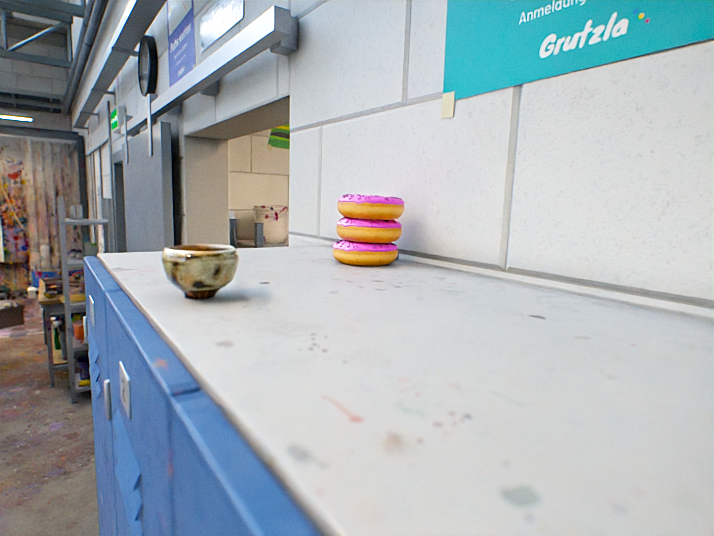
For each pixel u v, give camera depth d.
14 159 7.519
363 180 0.854
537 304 0.456
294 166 1.084
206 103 1.611
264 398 0.222
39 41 7.497
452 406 0.220
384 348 0.304
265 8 1.164
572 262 0.525
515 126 0.580
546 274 0.554
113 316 0.416
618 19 0.466
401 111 0.754
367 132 0.835
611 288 0.494
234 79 1.374
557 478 0.164
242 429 0.201
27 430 3.458
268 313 0.385
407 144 0.746
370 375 0.256
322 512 0.144
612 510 0.148
